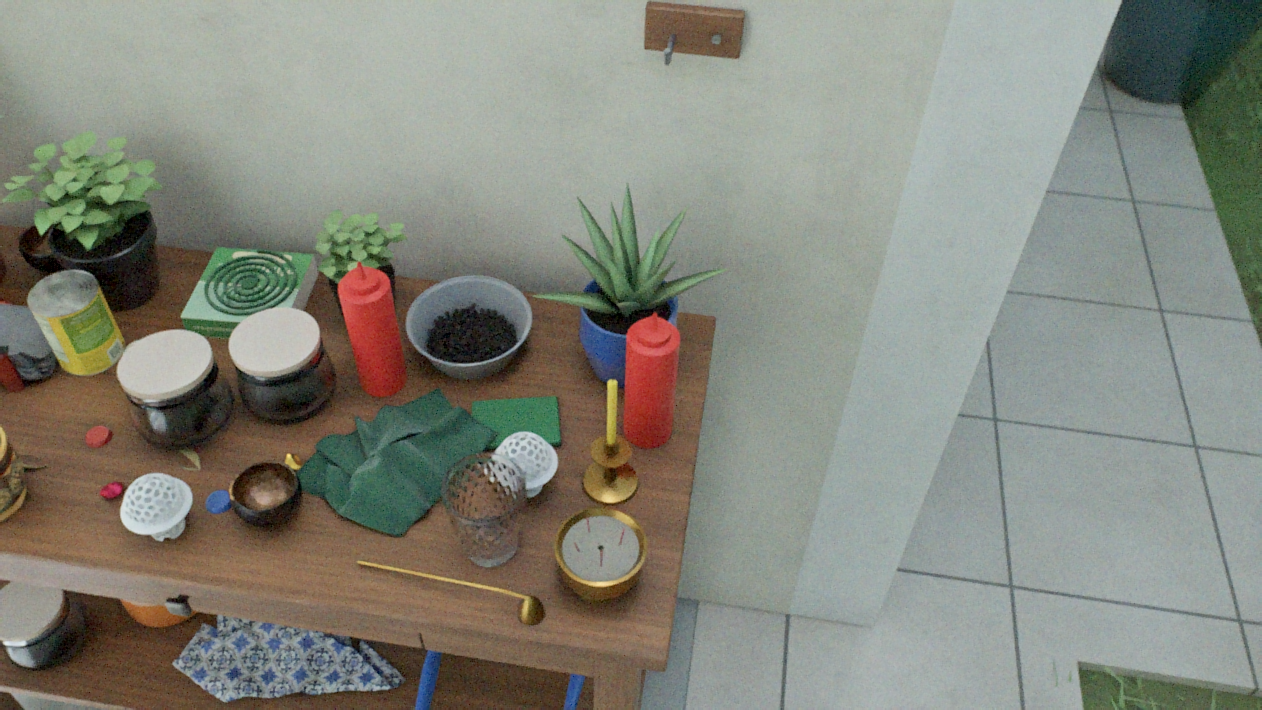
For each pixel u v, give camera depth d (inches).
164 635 61.18
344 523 45.13
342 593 42.88
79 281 49.15
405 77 47.92
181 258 56.10
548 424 48.44
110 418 48.78
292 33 47.22
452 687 59.29
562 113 47.92
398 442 46.11
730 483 65.75
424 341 51.47
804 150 47.21
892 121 45.41
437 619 42.16
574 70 46.19
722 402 60.39
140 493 42.48
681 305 55.39
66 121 53.22
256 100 50.27
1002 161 45.93
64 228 50.17
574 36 44.99
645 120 47.46
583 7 43.94
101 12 48.11
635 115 47.35
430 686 57.23
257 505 45.32
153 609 59.99
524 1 44.19
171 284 54.77
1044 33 41.46
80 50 49.86
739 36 43.10
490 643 42.46
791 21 42.86
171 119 51.99
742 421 61.30
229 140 52.35
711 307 55.13
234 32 47.70
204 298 52.22
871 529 66.78
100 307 49.06
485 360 50.91
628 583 41.53
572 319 53.46
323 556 44.03
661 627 42.06
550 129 48.67
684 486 46.66
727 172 48.77
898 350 55.14
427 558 44.03
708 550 71.54
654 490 46.49
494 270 55.80
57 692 58.79
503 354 49.07
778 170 48.22
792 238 50.93
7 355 48.63
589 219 48.42
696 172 49.06
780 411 60.12
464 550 44.31
